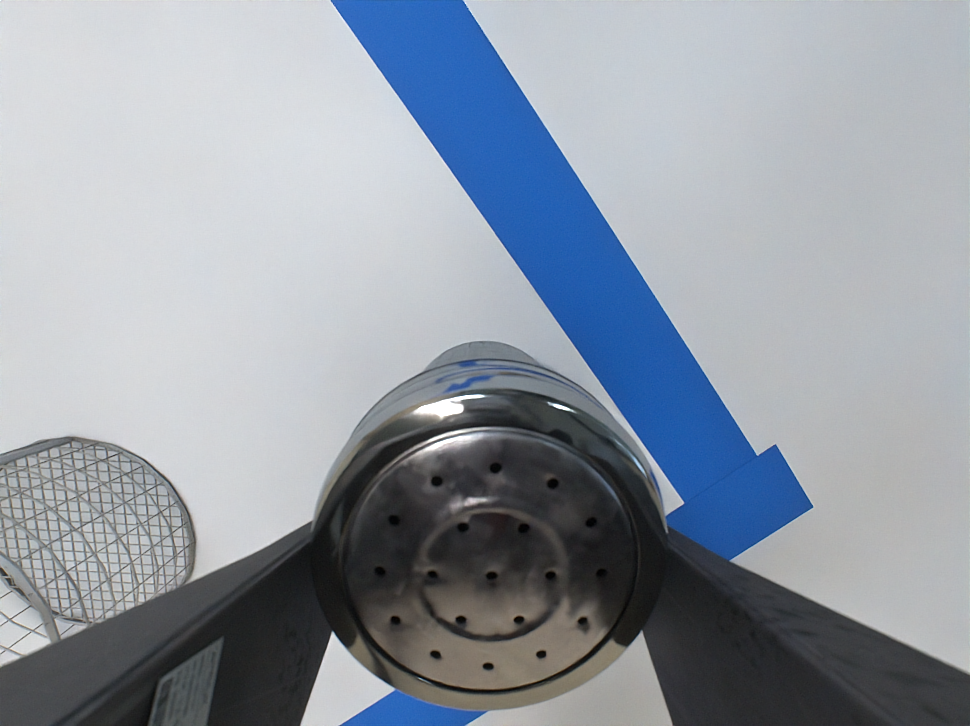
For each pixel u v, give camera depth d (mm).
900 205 131
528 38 118
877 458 147
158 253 126
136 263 126
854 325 137
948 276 135
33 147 119
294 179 123
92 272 127
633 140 124
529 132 123
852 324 137
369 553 50
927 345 140
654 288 133
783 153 127
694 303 134
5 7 113
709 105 123
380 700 159
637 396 139
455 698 56
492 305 132
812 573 155
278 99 119
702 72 122
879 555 155
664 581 59
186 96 118
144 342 131
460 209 127
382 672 55
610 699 163
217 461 139
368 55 118
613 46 120
